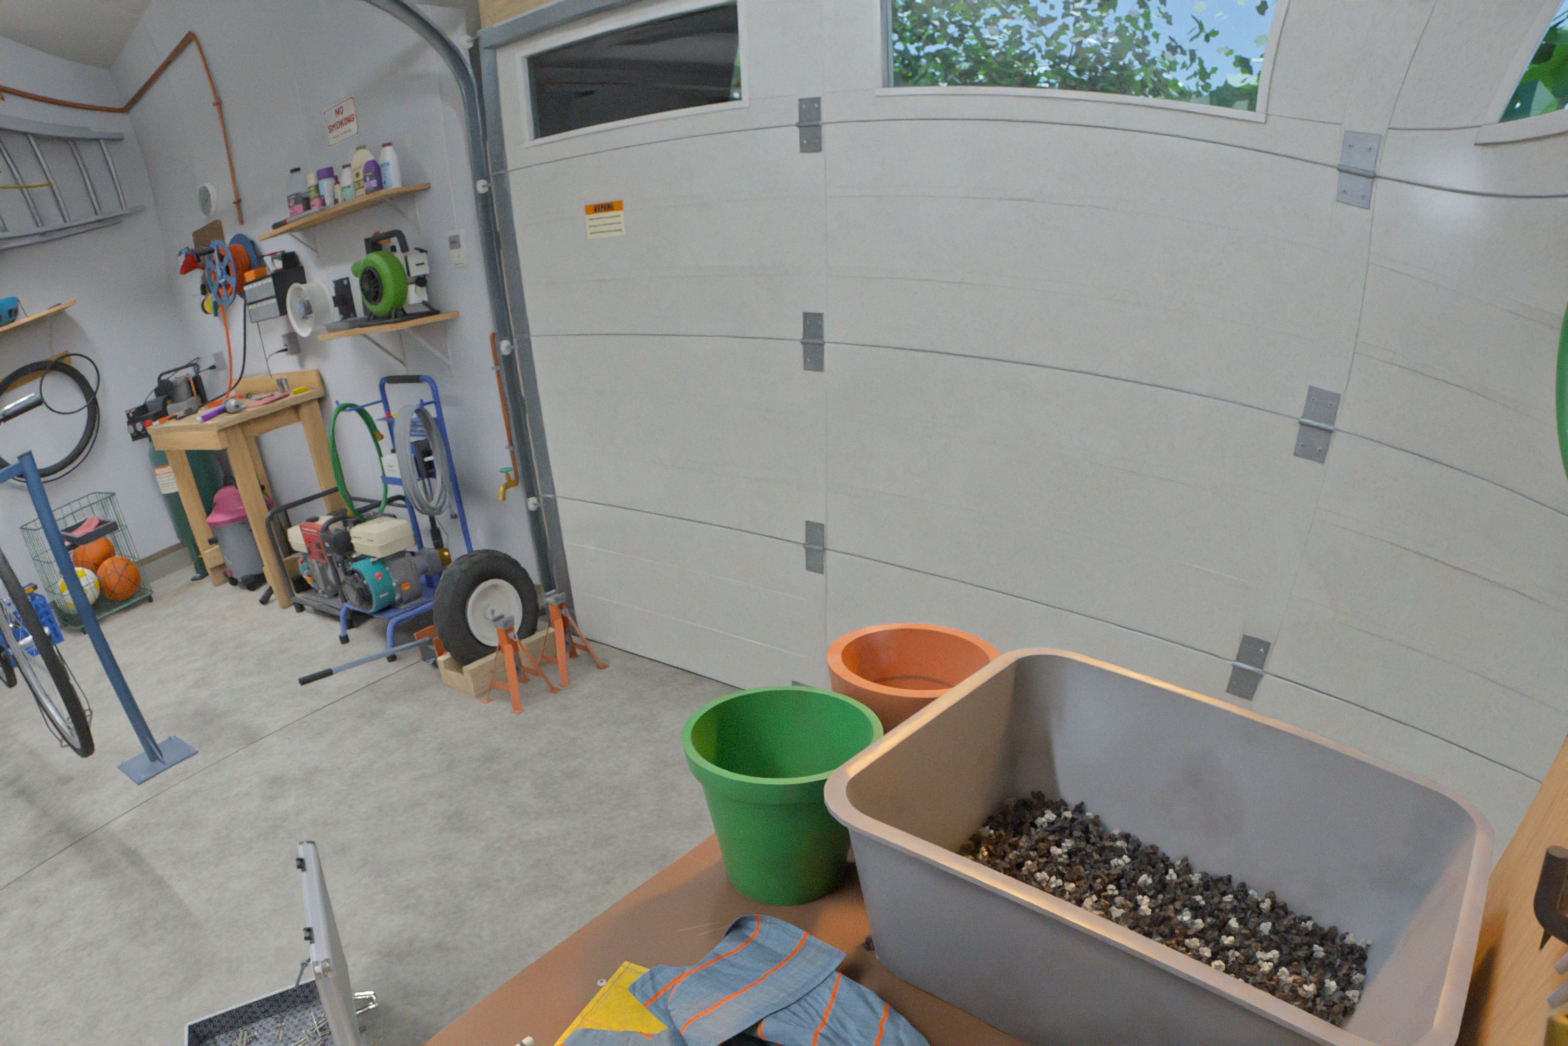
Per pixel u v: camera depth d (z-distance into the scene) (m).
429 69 1.834
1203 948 0.643
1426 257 1.008
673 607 2.781
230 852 2.312
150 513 4.076
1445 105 0.840
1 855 2.409
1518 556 1.267
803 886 0.702
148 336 3.483
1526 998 0.420
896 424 1.918
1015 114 1.260
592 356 2.306
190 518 3.744
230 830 2.391
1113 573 1.835
